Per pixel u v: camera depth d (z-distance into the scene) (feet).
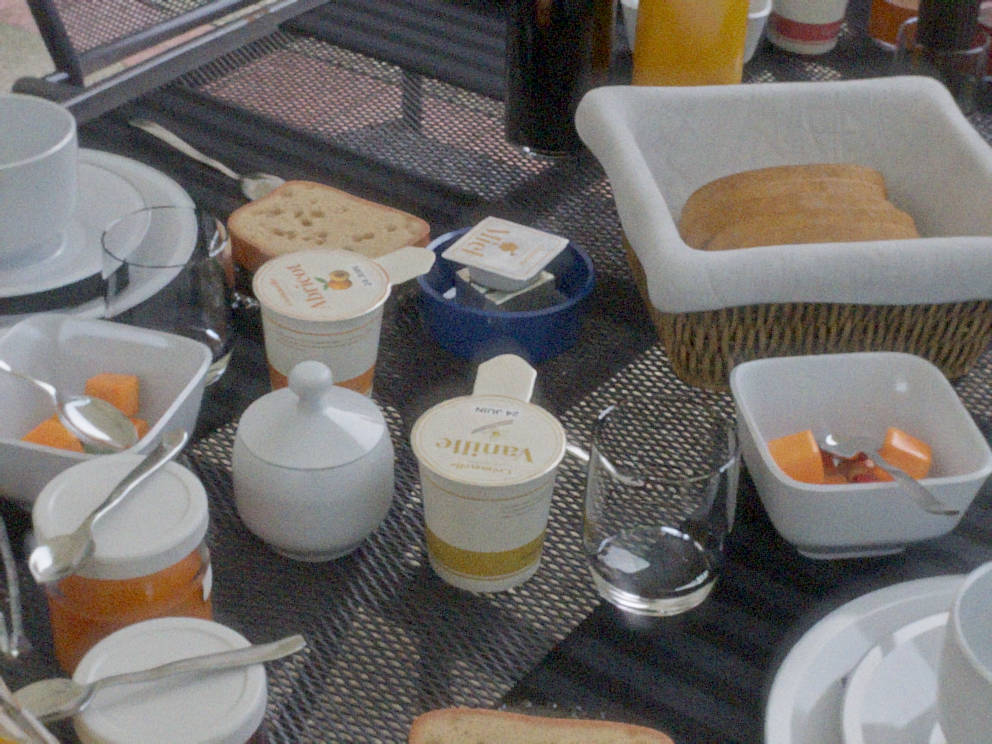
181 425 2.635
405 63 4.068
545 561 2.620
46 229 3.105
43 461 2.497
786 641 2.478
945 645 2.120
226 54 4.102
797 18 4.126
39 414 2.777
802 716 2.265
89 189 3.346
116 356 2.766
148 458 2.369
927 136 3.285
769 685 2.404
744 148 3.338
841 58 4.280
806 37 4.150
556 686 2.391
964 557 2.643
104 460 2.375
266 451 2.495
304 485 2.480
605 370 3.047
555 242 3.055
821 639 2.377
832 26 4.150
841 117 3.338
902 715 2.258
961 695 2.076
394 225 3.222
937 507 2.311
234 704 2.006
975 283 2.842
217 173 3.593
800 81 4.068
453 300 3.174
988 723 2.043
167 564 2.247
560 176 3.638
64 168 3.087
